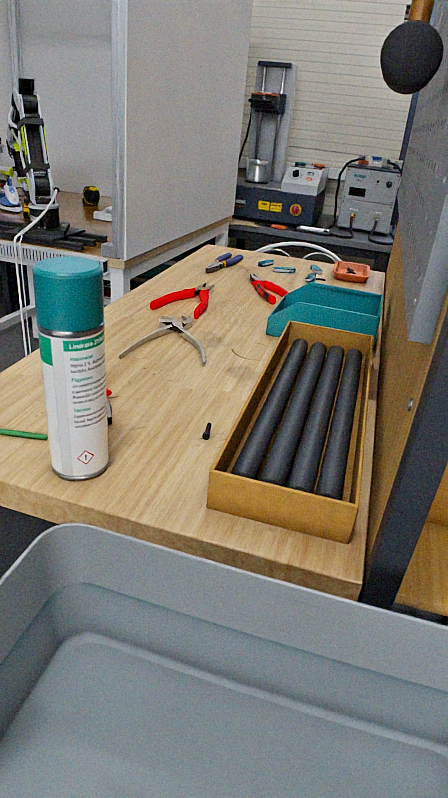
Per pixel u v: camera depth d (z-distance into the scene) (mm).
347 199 2515
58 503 534
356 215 2535
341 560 486
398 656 365
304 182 2412
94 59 2221
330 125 2834
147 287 1164
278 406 677
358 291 1022
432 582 671
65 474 551
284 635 388
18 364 783
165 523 511
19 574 367
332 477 545
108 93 2270
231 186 2211
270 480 530
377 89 2685
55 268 455
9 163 2479
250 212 2534
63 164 2499
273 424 641
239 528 514
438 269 370
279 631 388
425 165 581
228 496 520
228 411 712
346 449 604
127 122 1314
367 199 2486
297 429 633
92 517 528
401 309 722
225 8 1703
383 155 2826
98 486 551
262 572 493
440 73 621
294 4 2611
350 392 724
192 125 1690
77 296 455
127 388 745
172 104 1521
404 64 460
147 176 1487
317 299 1058
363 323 903
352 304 1040
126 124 1312
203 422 682
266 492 504
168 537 508
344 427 639
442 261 367
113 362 815
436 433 375
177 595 404
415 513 412
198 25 1549
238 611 392
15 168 1811
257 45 2751
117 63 1255
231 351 891
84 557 416
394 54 459
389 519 422
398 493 408
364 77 2677
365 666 378
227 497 521
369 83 2684
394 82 471
